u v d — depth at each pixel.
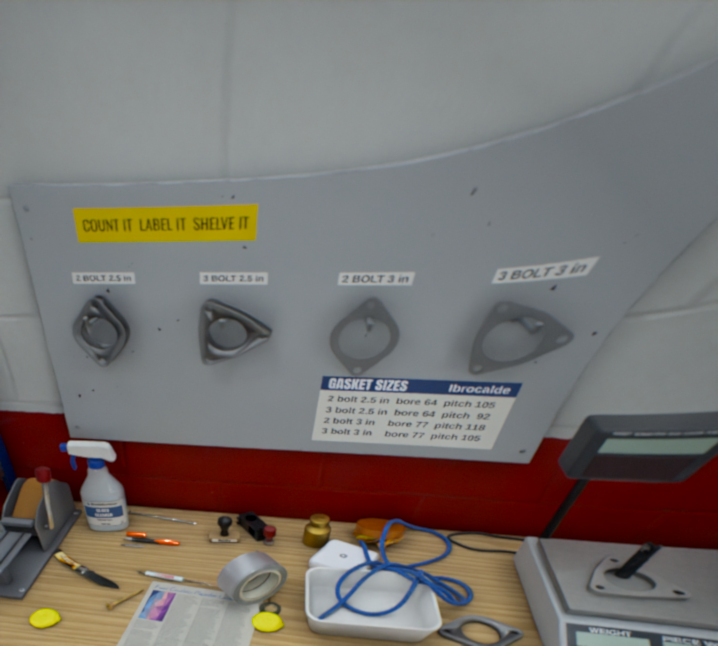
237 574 0.952
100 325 0.951
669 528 1.071
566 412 0.929
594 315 0.800
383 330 0.865
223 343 0.933
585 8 0.670
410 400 0.946
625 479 0.801
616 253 0.753
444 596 0.946
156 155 0.768
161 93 0.731
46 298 0.932
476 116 0.703
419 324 0.847
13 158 0.808
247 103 0.721
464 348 0.862
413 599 1.004
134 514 1.269
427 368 0.898
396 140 0.719
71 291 0.914
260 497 1.208
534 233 0.744
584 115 0.687
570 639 0.842
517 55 0.682
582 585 0.892
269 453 1.112
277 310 0.873
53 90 0.754
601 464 0.788
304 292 0.844
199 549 1.155
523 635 0.932
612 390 0.890
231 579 0.959
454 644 0.923
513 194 0.722
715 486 0.993
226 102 0.724
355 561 1.061
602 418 0.774
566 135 0.694
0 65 0.757
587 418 0.787
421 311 0.832
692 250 0.766
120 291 0.898
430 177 0.720
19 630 0.991
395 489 1.122
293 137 0.730
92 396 1.067
